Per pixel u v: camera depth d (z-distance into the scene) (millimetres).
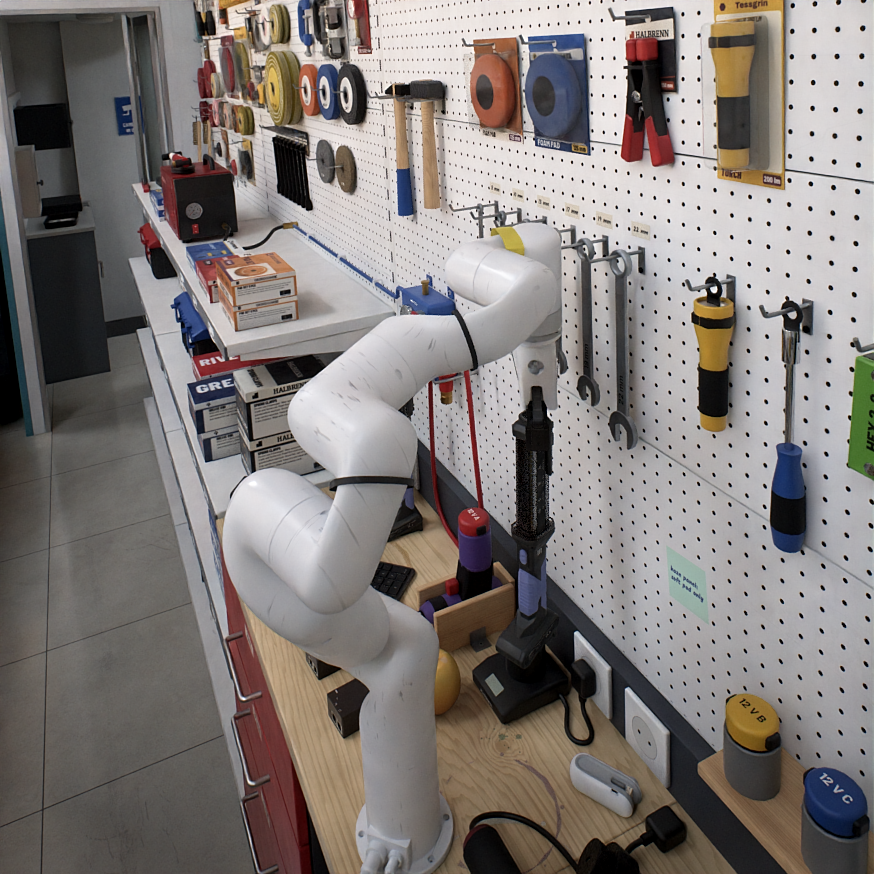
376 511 726
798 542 795
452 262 945
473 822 979
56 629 2628
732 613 930
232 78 3247
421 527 1614
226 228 2591
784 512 792
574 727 1138
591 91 1068
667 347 983
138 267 3768
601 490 1151
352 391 778
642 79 956
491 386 1437
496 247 941
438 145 1531
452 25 1421
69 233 4594
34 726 2247
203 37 3855
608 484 1133
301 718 1177
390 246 1828
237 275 1785
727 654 945
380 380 800
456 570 1490
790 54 771
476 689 1213
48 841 1912
